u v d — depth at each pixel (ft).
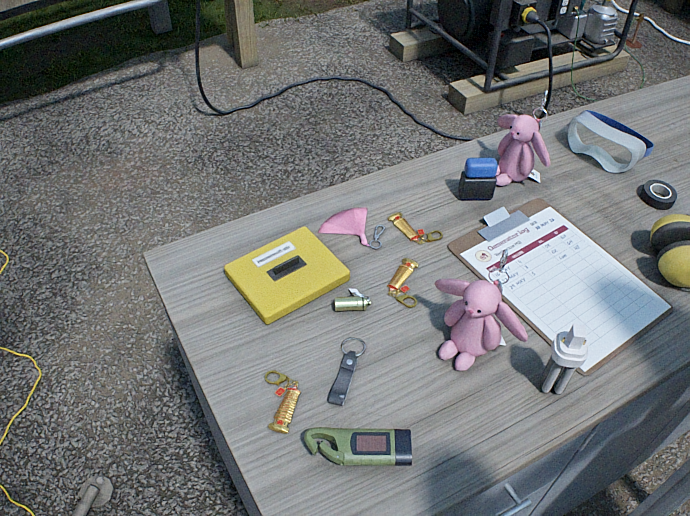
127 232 7.463
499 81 9.226
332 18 11.116
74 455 5.597
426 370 2.846
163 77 9.734
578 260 3.287
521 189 3.666
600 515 5.362
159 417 5.891
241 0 8.988
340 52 10.294
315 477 2.505
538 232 3.413
